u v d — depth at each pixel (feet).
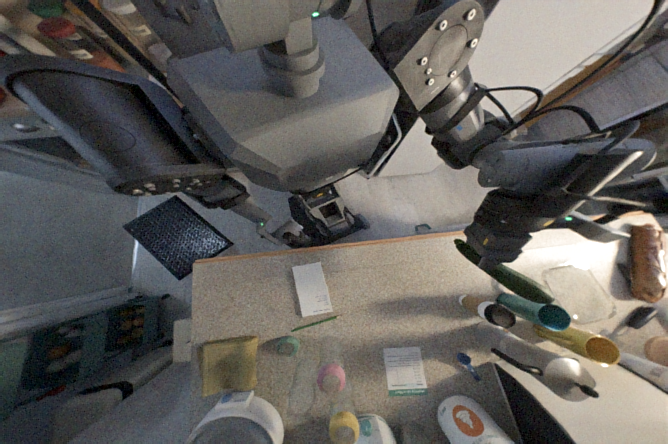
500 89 0.822
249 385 1.273
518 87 0.782
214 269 1.599
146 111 0.595
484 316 1.238
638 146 0.518
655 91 3.254
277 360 1.413
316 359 1.416
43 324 2.859
